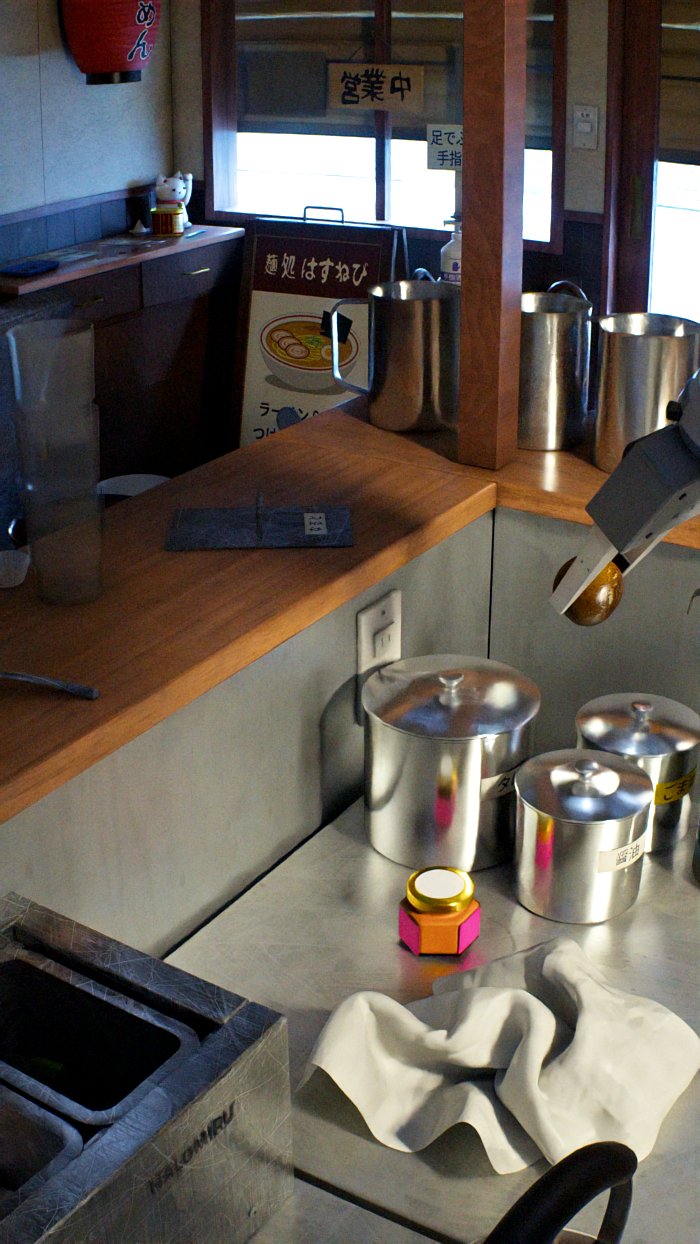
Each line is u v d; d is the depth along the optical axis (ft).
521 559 4.955
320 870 4.132
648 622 4.764
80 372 12.593
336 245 12.116
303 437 5.234
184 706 3.528
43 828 3.256
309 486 4.737
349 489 4.707
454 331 5.155
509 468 4.899
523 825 3.857
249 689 3.878
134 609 3.845
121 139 13.616
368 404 5.374
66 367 12.419
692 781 4.157
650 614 4.748
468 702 4.052
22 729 3.239
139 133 13.816
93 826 3.419
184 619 3.784
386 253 11.881
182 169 14.356
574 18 11.432
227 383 14.689
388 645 4.430
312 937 3.839
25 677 3.383
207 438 14.580
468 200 4.520
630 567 3.595
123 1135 2.430
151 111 13.874
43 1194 2.286
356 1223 2.889
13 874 3.197
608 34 11.314
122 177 13.786
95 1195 2.300
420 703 4.051
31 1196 2.282
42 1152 2.525
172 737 3.620
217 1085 2.573
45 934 2.978
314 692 4.181
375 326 5.176
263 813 4.093
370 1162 3.061
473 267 4.608
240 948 3.794
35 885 3.274
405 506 4.556
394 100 12.791
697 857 4.019
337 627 4.207
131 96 13.558
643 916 3.897
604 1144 2.202
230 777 3.898
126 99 13.510
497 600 5.076
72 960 2.939
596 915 3.855
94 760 3.260
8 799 3.029
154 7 12.115
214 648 3.622
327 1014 3.542
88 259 12.634
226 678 3.655
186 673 3.505
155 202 14.317
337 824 4.357
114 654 3.594
